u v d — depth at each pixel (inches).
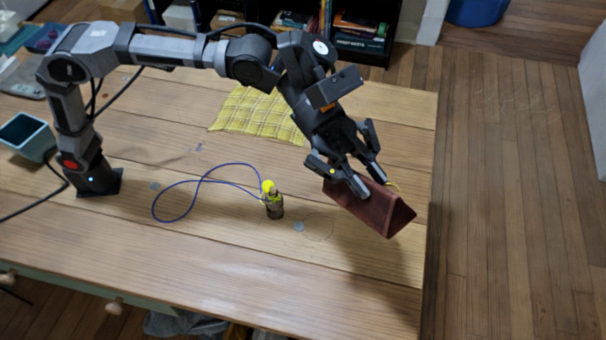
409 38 97.36
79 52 22.09
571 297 60.52
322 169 22.33
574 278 62.35
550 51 97.14
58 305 58.33
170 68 45.24
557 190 72.40
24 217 34.07
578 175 74.50
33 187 35.92
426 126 41.37
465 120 82.52
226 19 96.37
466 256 64.22
